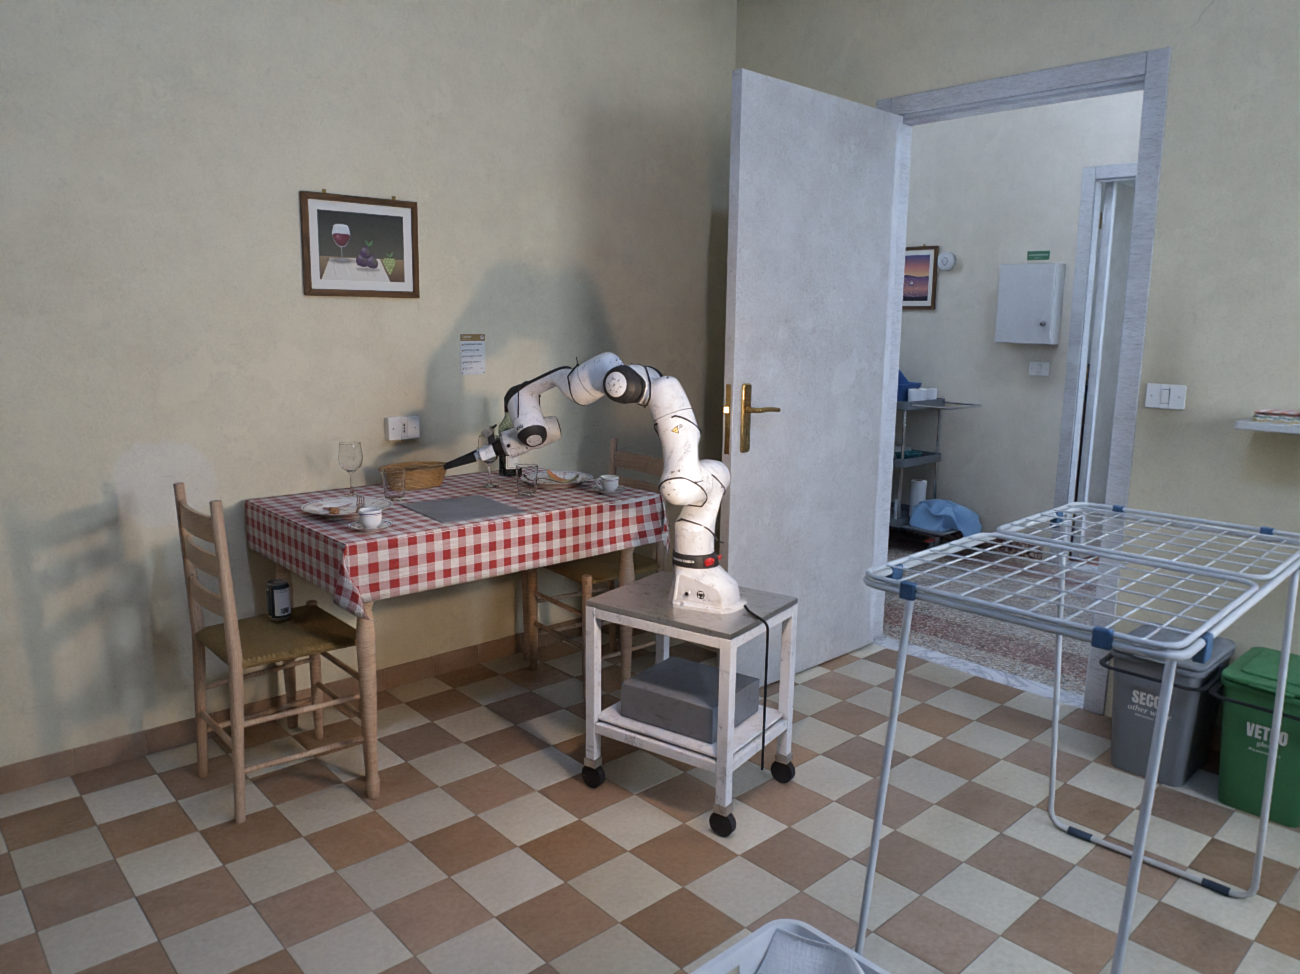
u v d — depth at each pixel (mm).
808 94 3055
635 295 3825
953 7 3253
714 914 2051
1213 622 1351
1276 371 2641
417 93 3048
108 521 2593
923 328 5628
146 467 2643
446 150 3150
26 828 2329
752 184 2931
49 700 2550
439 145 3129
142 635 2697
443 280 3213
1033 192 5028
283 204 2803
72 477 2516
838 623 3611
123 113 2474
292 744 2838
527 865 2227
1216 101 2676
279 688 3010
